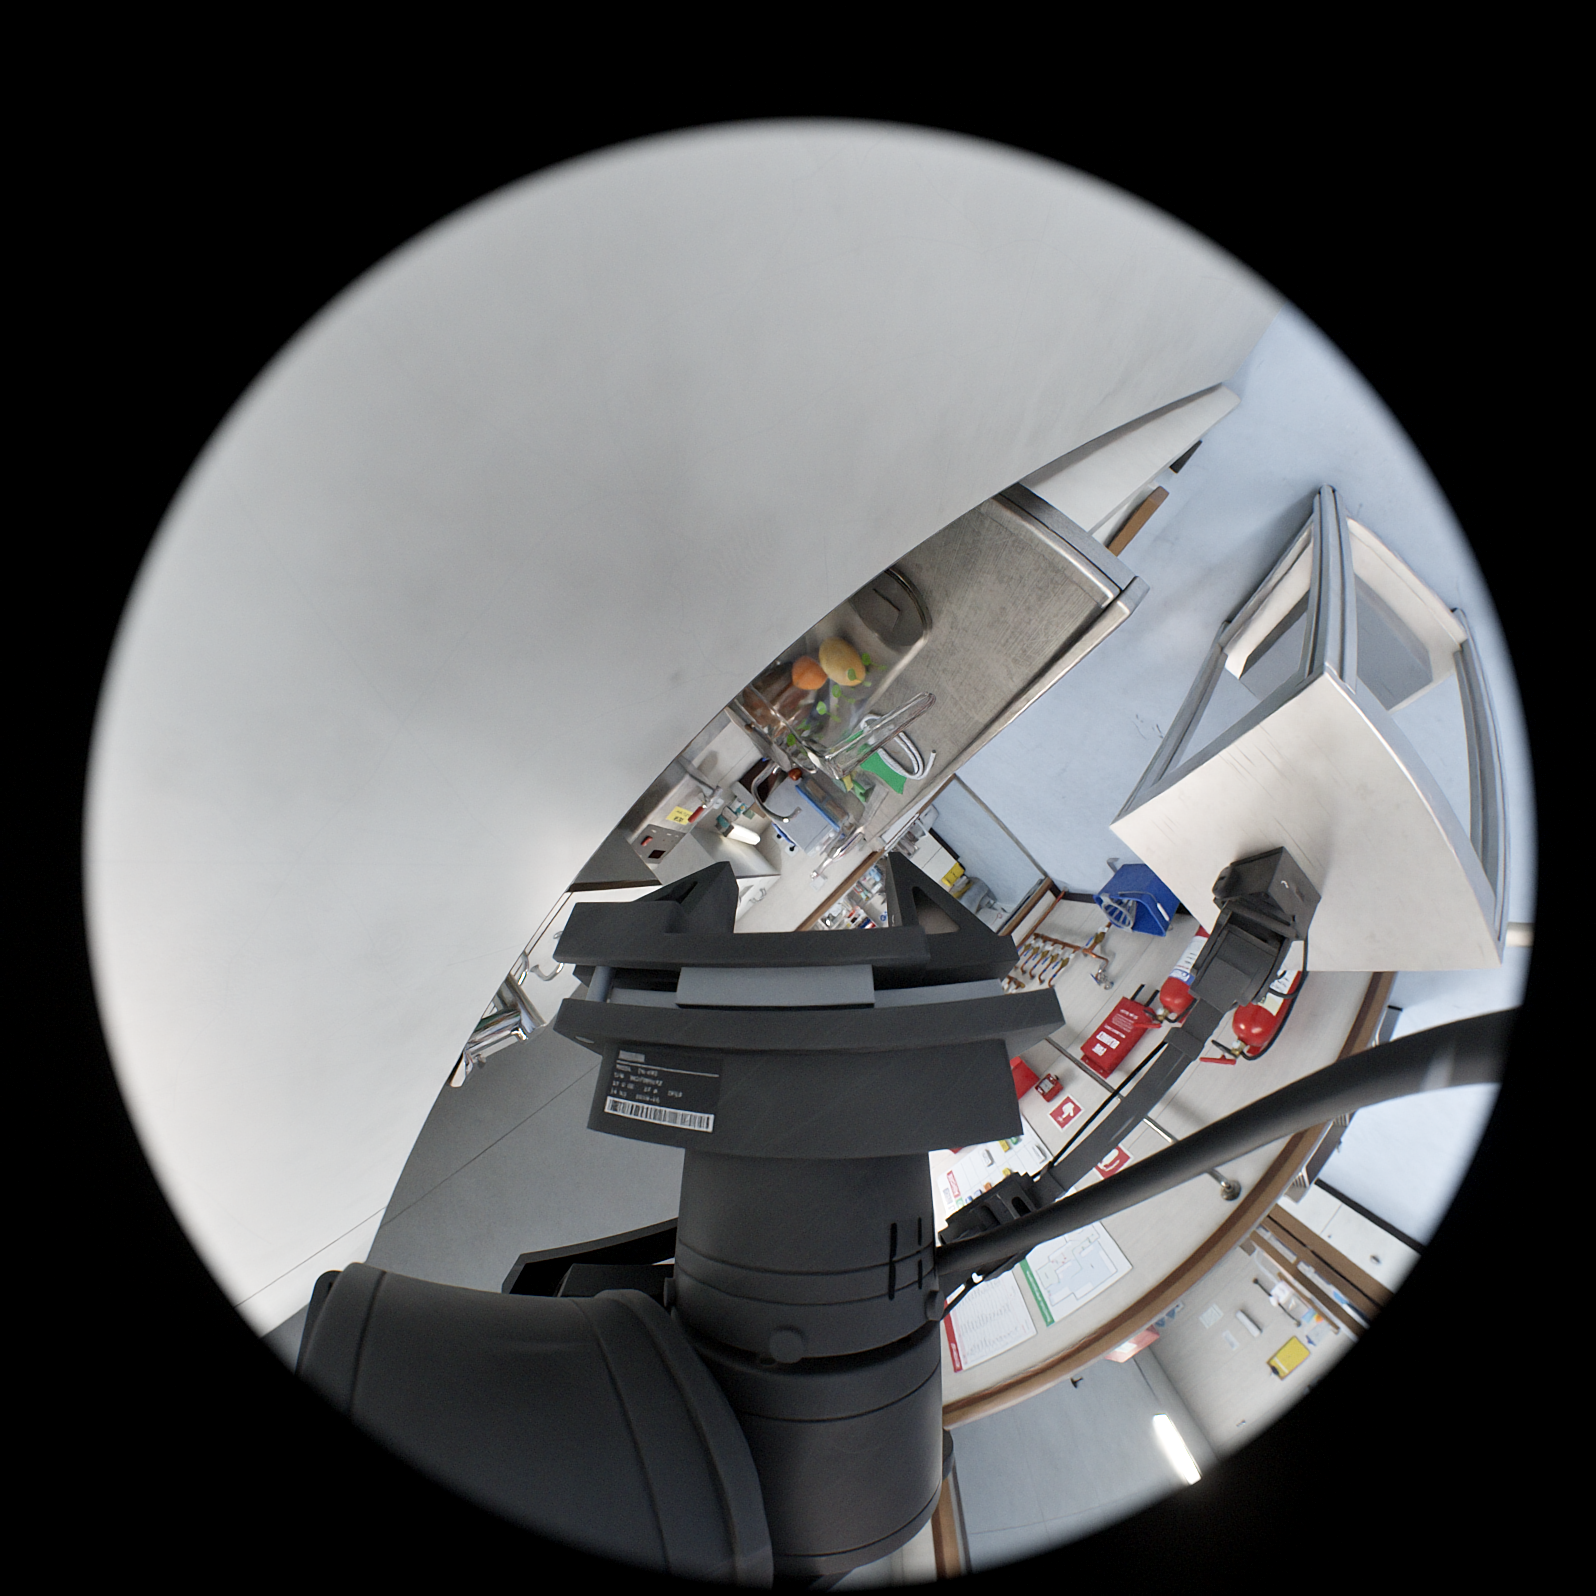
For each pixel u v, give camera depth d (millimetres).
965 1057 56
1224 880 287
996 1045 57
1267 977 187
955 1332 562
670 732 95
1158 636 654
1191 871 380
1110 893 1447
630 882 668
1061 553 128
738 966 71
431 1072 97
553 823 82
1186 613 538
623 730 79
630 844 850
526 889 90
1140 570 562
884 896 4408
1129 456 124
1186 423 118
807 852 1810
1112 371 52
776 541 65
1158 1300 289
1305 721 138
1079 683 1036
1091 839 1646
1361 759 100
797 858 2566
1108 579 125
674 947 73
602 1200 655
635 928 77
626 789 99
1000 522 139
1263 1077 488
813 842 1810
